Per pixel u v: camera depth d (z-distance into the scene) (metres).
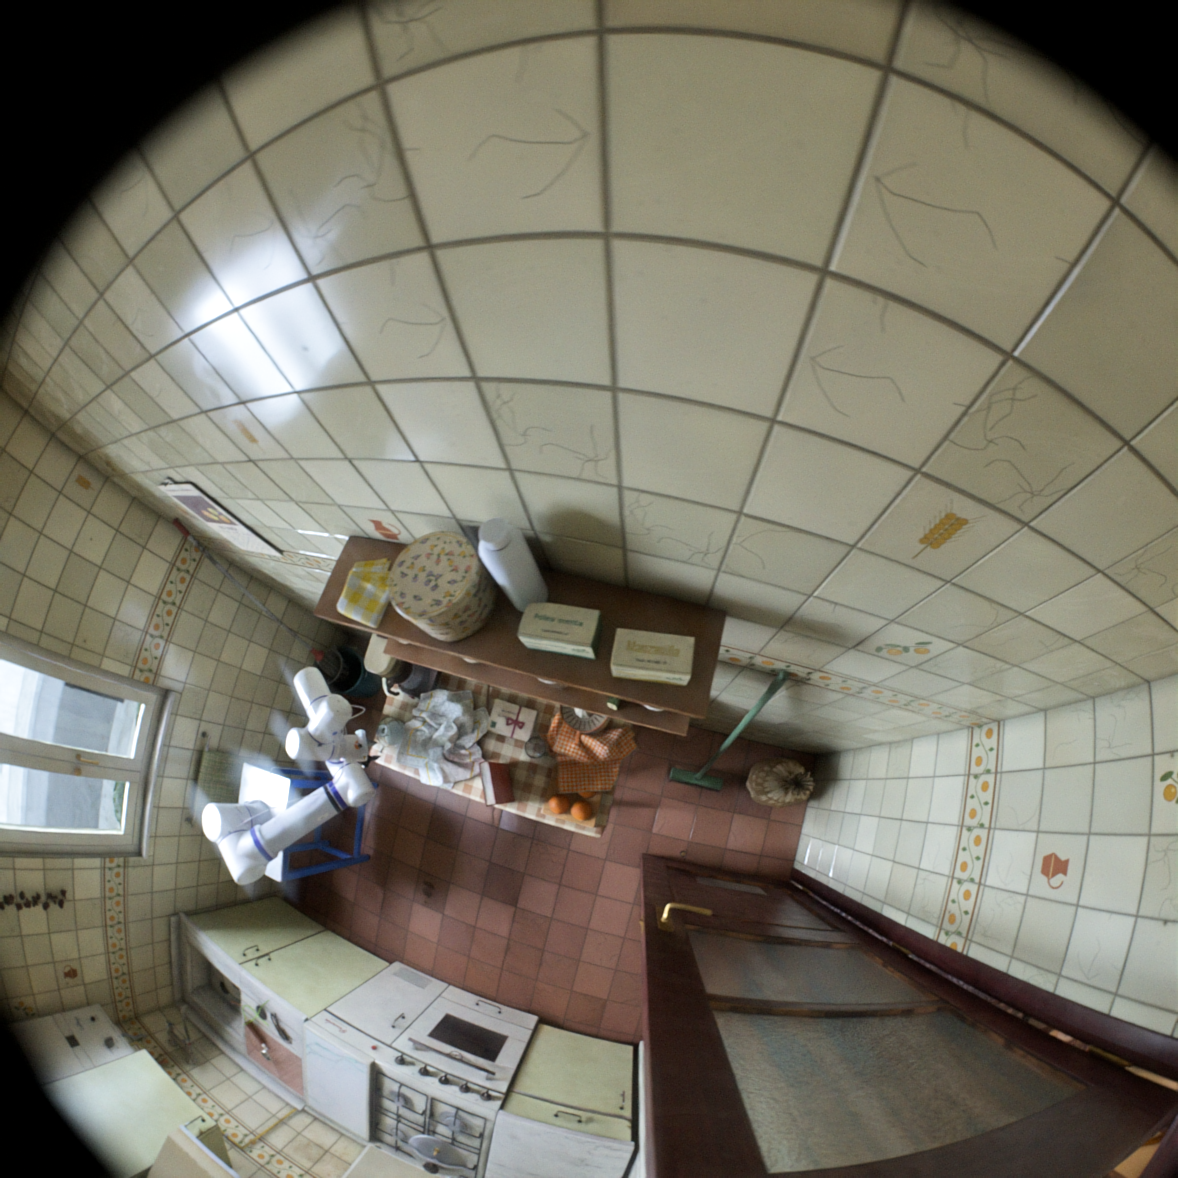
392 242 0.182
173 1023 0.654
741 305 0.225
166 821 1.024
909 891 1.052
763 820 2.084
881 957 0.914
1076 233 0.068
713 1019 0.551
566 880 1.984
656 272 0.212
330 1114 0.815
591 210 0.168
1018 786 0.759
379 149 0.099
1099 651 0.439
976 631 0.541
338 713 1.043
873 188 0.113
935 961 0.807
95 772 0.676
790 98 0.073
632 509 0.517
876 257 0.157
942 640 0.606
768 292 0.209
